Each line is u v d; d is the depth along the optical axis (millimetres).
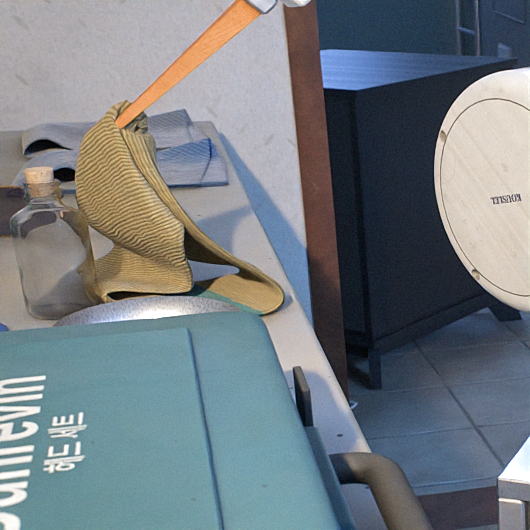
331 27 5509
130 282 744
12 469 371
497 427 2109
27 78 1420
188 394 423
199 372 450
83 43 1419
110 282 745
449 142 695
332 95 2102
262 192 1526
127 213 723
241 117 1487
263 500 350
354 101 2086
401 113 2192
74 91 1436
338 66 2388
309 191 1532
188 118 1354
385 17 5545
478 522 1788
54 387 433
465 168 688
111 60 1432
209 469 365
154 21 1427
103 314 702
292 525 336
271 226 1545
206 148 1170
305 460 377
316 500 350
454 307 2436
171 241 712
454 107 683
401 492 436
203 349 474
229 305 697
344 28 5523
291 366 639
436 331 2600
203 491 351
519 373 2351
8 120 1432
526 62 4043
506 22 4300
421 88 2224
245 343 479
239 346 476
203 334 491
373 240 2198
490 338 2547
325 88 2105
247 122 1491
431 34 5617
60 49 1417
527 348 2487
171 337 481
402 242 2268
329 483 403
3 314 739
